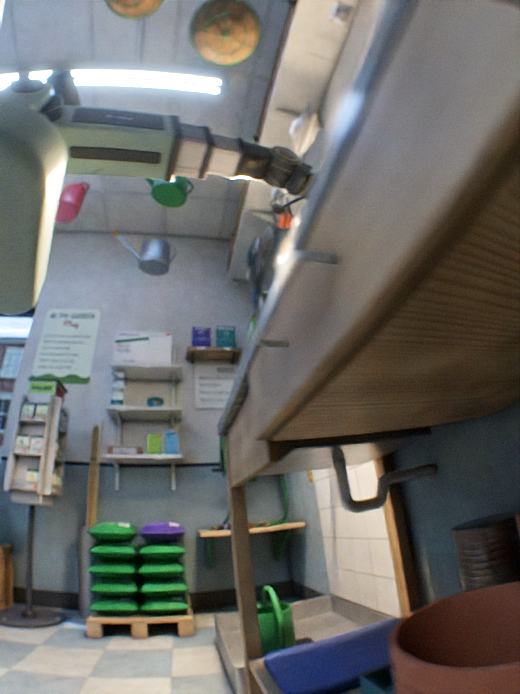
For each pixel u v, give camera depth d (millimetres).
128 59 1699
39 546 1576
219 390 2462
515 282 197
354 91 207
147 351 2247
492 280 193
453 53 113
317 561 1520
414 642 246
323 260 252
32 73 1551
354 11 1109
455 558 689
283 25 1471
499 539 446
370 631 628
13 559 1477
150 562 1373
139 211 2901
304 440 607
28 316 2530
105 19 1420
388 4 148
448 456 782
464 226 154
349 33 1199
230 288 3027
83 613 1326
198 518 1948
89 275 2731
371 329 249
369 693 363
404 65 151
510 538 441
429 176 145
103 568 1270
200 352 2454
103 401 2197
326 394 349
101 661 830
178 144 472
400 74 156
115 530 1385
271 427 445
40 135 270
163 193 1847
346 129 224
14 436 1558
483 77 100
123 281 2785
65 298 2549
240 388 647
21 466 1490
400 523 891
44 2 1202
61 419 1763
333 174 255
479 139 111
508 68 87
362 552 1120
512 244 162
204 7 943
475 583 444
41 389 1747
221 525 1768
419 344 267
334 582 1302
